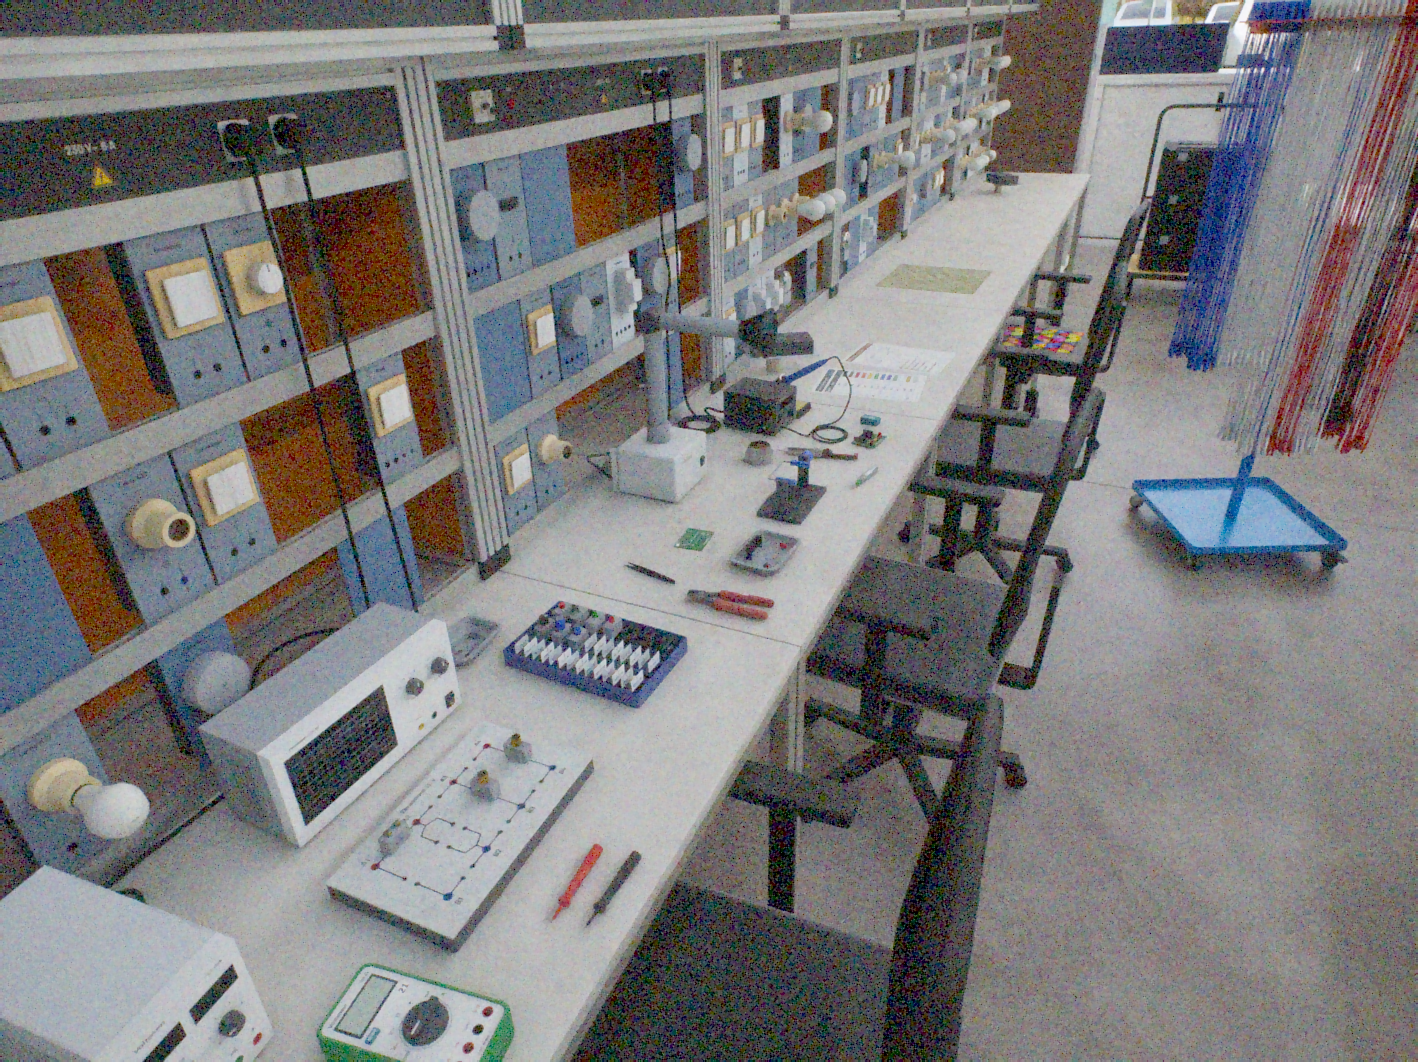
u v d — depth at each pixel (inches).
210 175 42.22
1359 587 114.44
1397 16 91.93
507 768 48.50
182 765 51.29
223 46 33.98
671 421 91.61
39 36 29.01
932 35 155.67
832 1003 48.79
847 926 74.26
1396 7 92.34
